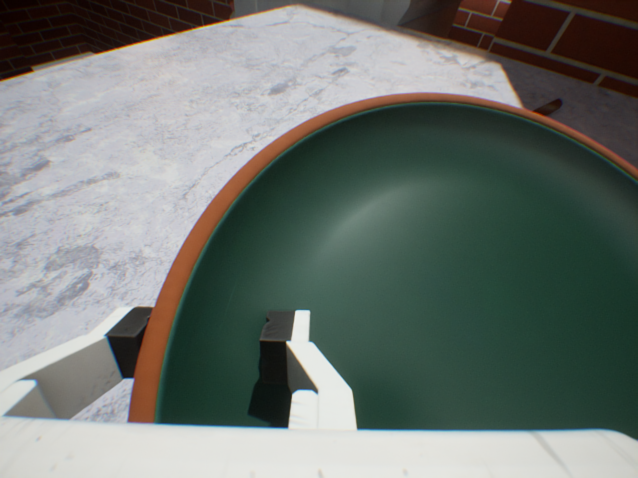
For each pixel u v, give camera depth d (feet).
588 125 1.239
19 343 0.471
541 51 1.782
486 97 1.319
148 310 0.293
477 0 4.675
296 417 0.182
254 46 1.464
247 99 1.087
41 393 0.203
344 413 0.185
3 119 0.874
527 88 1.452
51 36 7.275
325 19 1.921
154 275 0.578
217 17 4.793
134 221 0.661
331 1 2.410
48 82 1.047
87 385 0.247
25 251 0.584
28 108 0.925
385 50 1.613
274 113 1.037
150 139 0.870
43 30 7.088
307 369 0.221
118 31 6.697
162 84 1.108
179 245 0.630
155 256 0.606
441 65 1.542
